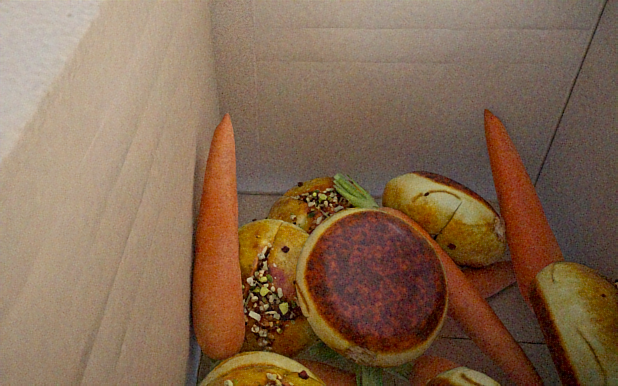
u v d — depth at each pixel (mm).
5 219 140
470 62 448
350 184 475
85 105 190
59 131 170
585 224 429
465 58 446
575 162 447
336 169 535
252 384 291
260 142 523
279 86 481
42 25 181
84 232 191
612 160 394
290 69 469
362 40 445
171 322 329
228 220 380
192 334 396
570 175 455
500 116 478
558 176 476
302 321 398
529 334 434
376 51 450
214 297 373
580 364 311
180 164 344
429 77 461
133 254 248
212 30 452
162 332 308
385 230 378
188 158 370
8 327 143
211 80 458
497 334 379
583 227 431
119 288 230
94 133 199
